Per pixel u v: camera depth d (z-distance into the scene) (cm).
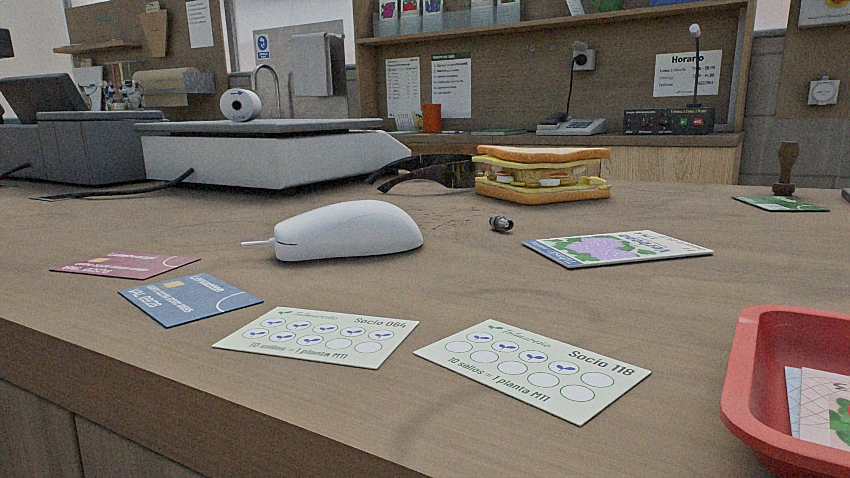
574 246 42.2
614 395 21.0
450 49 246.1
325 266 39.5
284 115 308.8
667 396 21.1
